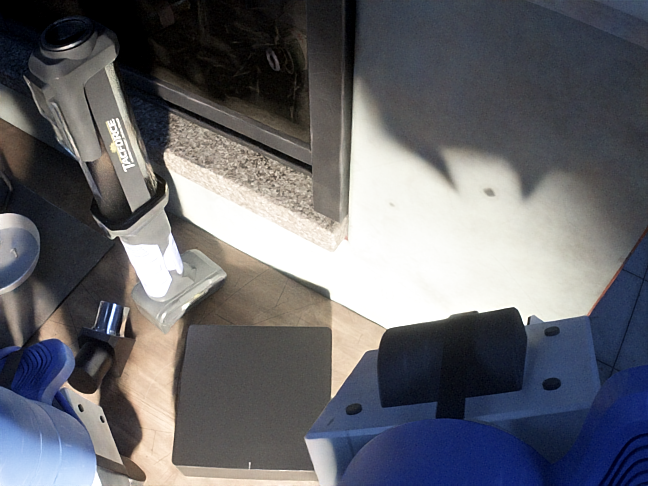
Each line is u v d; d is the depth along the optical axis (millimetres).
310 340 577
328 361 565
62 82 357
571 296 432
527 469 156
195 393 546
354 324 632
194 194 647
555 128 334
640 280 1699
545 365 206
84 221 708
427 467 150
